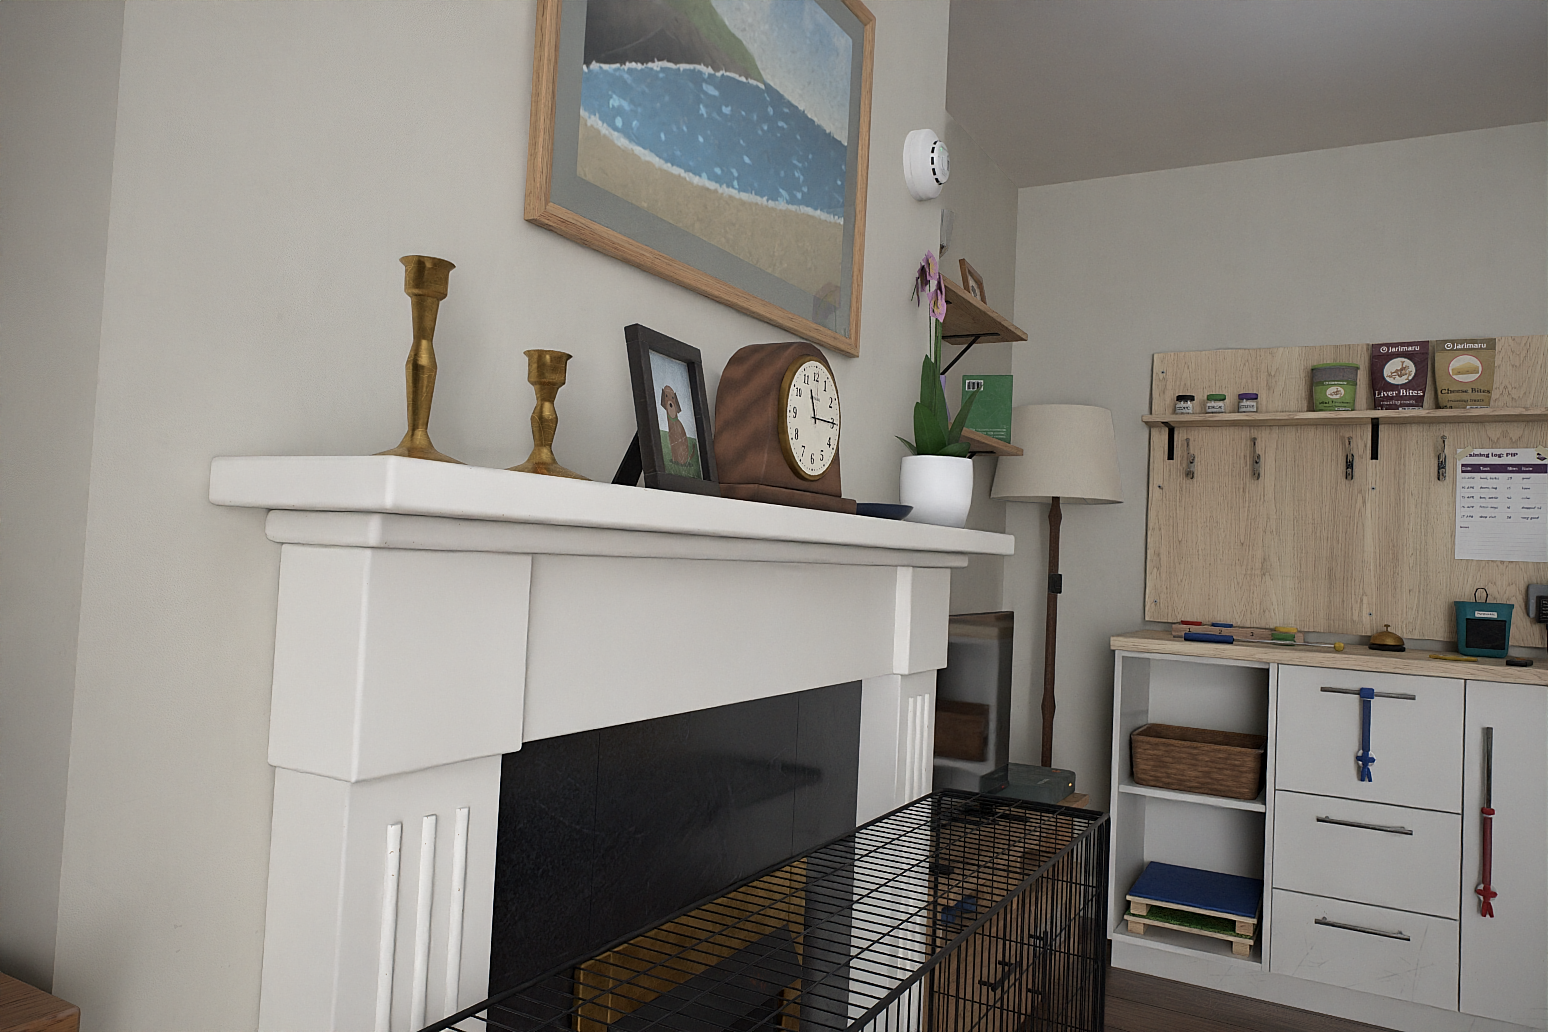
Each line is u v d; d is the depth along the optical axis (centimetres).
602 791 114.9
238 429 79.8
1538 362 284.4
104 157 72.1
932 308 168.0
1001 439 290.9
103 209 71.8
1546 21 240.1
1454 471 292.1
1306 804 268.5
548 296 108.9
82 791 70.7
